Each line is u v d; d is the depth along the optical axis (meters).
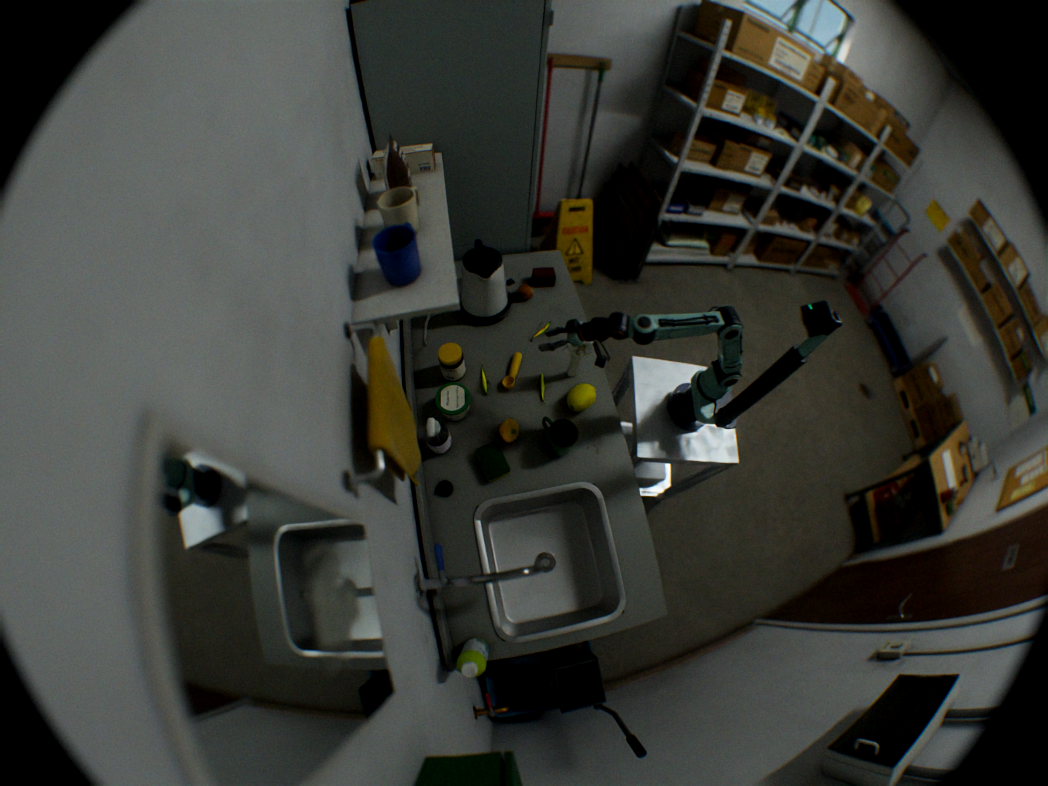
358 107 0.626
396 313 0.615
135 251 0.113
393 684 0.399
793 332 2.434
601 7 0.982
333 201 0.513
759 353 2.313
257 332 0.285
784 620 1.409
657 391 1.272
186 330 0.178
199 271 0.188
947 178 0.966
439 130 0.798
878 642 0.649
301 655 0.224
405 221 0.647
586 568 1.032
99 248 0.080
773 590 1.670
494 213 1.135
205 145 0.157
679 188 2.144
